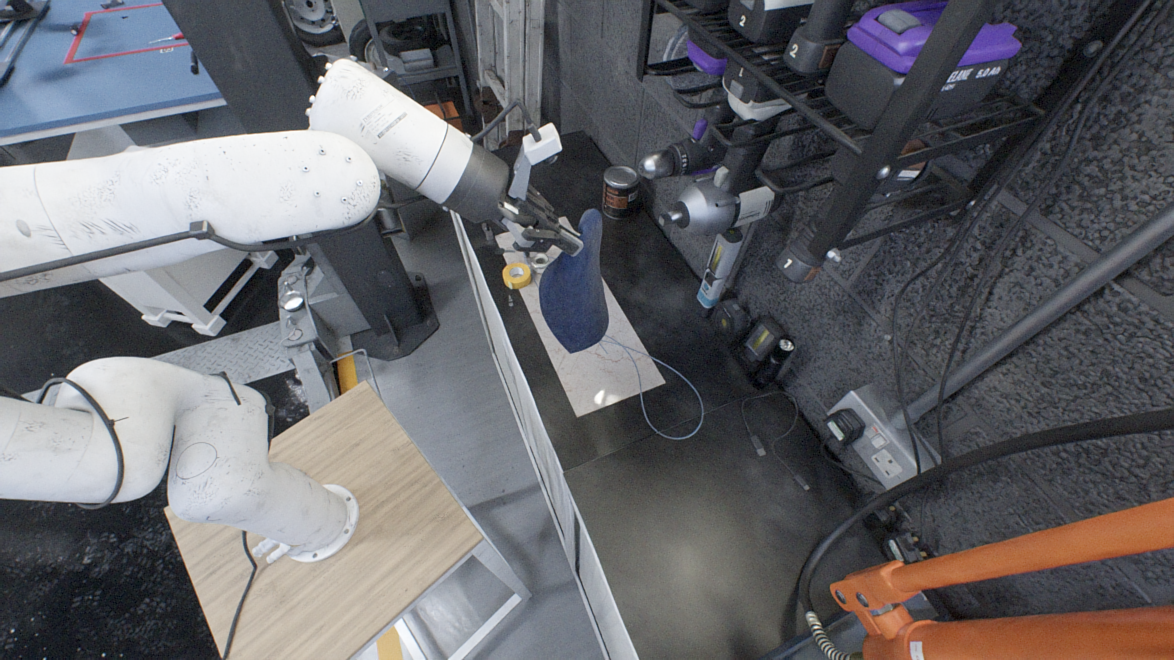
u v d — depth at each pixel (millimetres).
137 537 1721
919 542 733
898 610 429
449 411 2036
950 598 711
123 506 1785
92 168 319
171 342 2231
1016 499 567
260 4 1150
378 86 402
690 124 943
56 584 1629
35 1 2761
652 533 748
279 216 337
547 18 1475
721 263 866
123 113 2098
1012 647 304
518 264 1062
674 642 663
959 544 665
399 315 2186
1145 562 464
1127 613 252
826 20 417
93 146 2771
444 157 435
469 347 2235
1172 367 401
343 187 354
